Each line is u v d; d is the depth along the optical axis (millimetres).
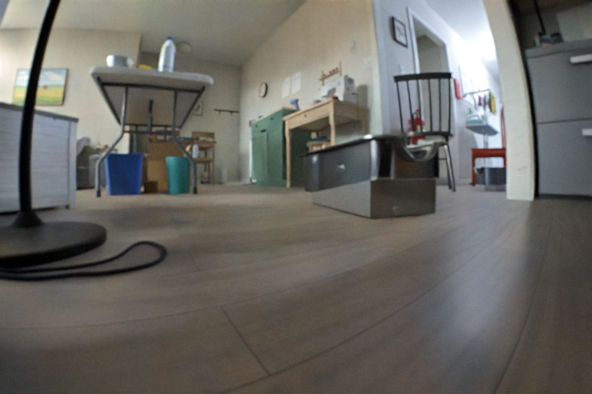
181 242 342
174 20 3066
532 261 209
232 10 3041
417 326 135
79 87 2726
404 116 2270
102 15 2485
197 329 134
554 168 750
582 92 611
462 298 163
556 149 738
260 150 3150
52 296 131
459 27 3159
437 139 1850
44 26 218
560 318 103
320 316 157
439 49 3152
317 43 2767
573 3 710
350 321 149
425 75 1560
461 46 3460
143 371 88
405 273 227
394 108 2171
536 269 187
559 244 245
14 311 94
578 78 615
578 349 71
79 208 659
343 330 139
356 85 2281
